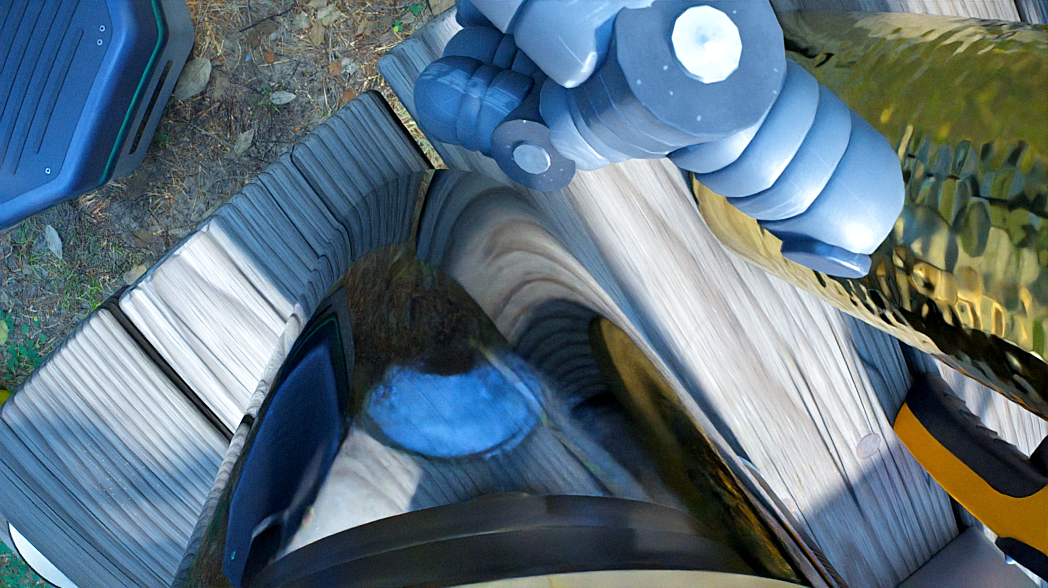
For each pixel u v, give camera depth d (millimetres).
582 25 54
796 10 245
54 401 252
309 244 252
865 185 60
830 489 342
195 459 273
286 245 250
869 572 375
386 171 248
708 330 294
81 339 246
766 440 321
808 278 212
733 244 263
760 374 307
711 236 280
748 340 300
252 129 916
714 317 293
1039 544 221
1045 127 109
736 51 55
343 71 914
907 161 146
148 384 258
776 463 328
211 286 250
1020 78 120
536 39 59
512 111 98
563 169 100
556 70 62
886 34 172
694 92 55
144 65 701
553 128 94
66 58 619
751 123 56
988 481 260
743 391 309
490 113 99
